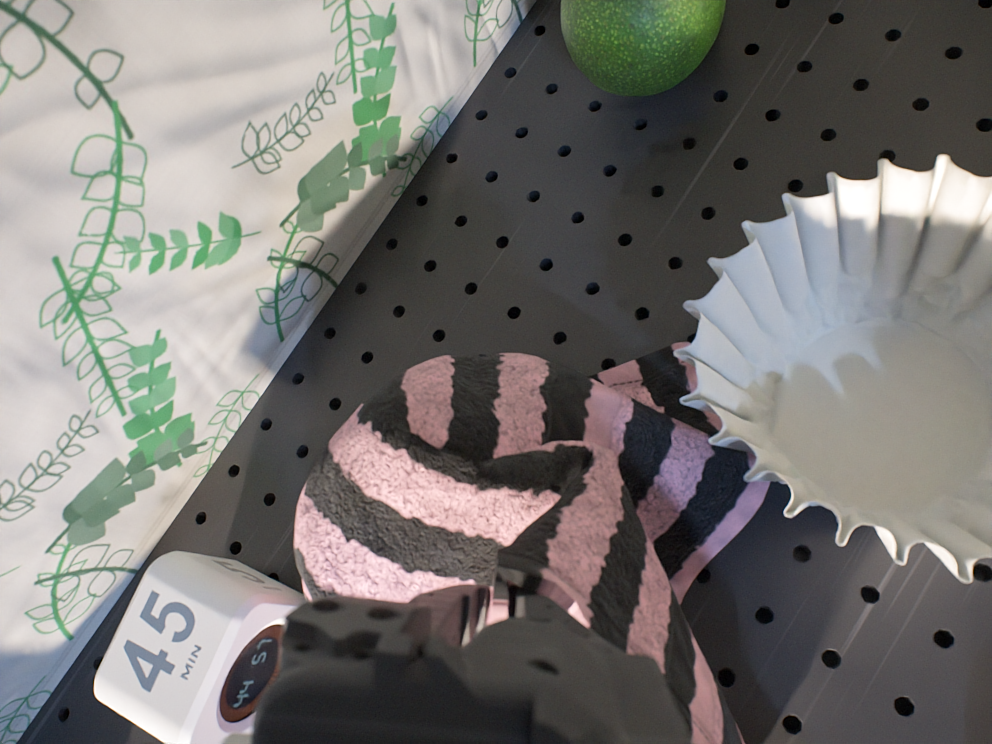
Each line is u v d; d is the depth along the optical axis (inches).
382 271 15.17
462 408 9.84
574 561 8.40
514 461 9.33
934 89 12.97
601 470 9.53
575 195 14.40
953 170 9.91
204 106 11.18
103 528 13.59
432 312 14.57
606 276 13.73
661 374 12.74
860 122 13.18
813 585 11.32
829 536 11.45
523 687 4.52
